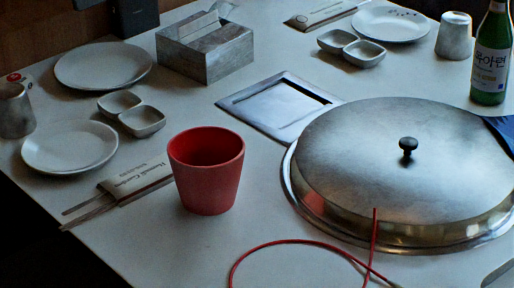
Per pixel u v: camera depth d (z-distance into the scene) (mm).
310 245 1228
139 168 1362
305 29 1739
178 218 1285
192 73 1594
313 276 1177
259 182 1348
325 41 1689
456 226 1213
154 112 1489
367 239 1225
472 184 1265
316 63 1638
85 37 1732
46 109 1539
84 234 1262
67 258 1630
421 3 2177
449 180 1274
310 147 1354
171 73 1624
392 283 1148
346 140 1365
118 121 1498
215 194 1253
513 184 1263
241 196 1322
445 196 1245
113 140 1423
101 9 1726
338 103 1516
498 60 1448
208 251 1225
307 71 1615
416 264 1188
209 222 1275
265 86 1573
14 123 1454
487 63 1457
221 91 1567
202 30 1627
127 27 1726
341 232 1244
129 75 1615
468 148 1338
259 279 1176
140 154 1418
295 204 1296
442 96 1534
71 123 1470
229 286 1161
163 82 1599
